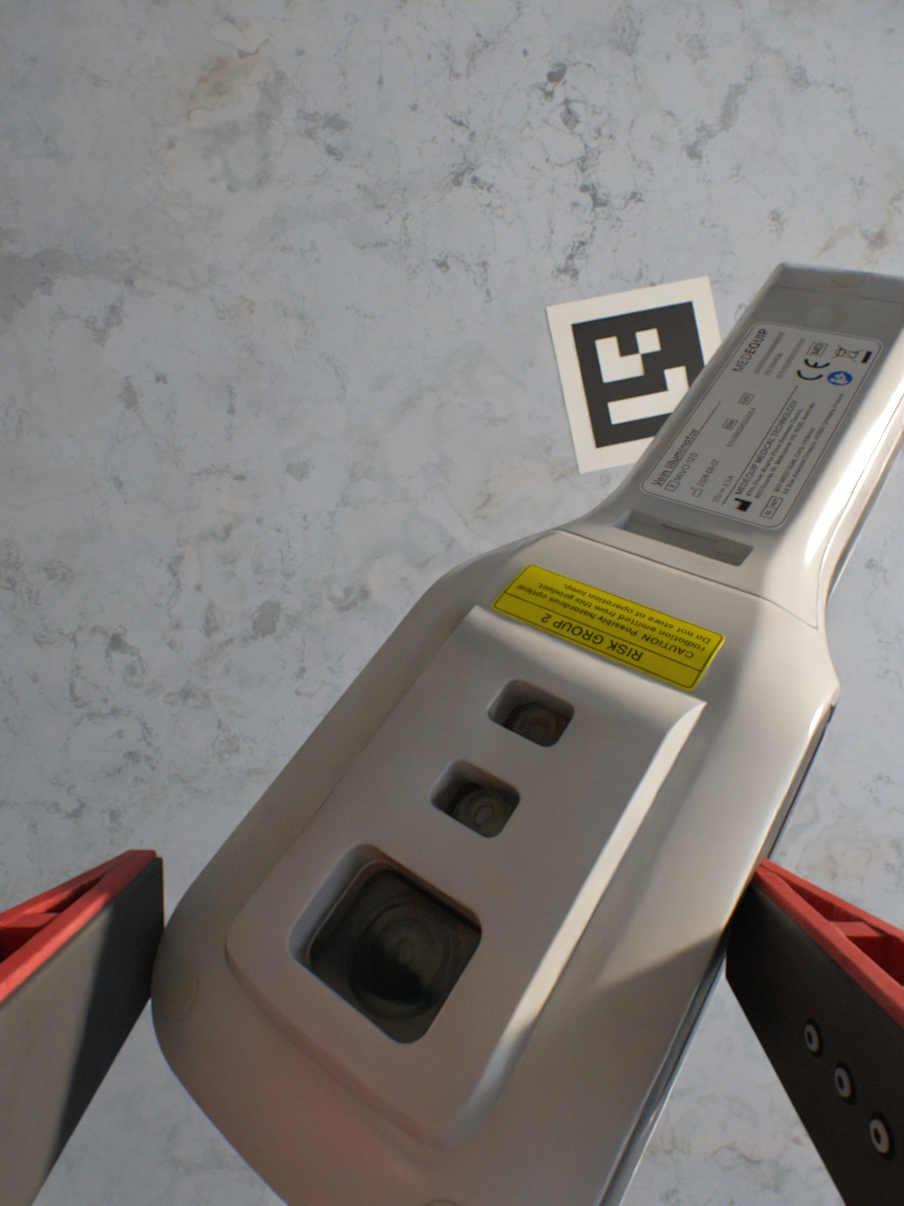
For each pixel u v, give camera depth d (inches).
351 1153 3.16
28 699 14.40
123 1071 14.69
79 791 14.51
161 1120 14.76
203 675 14.60
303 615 14.70
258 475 14.58
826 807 15.48
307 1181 3.20
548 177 14.80
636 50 14.85
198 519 14.53
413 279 14.68
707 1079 15.46
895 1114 2.60
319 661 14.74
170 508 14.49
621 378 14.98
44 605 14.38
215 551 14.56
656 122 14.91
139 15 14.22
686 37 14.91
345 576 14.73
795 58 15.06
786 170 15.10
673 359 15.04
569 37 14.76
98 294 14.30
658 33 14.87
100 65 14.20
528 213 14.79
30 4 14.09
